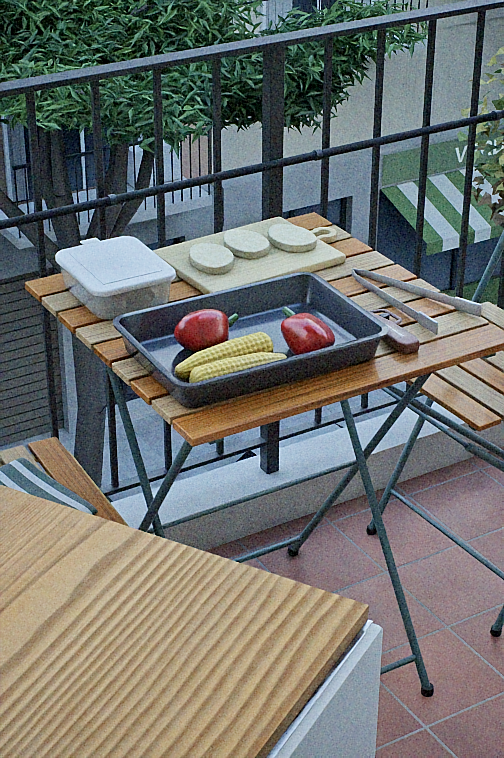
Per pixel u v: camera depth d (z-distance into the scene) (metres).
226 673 1.556
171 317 2.326
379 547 3.076
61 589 1.677
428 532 3.122
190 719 1.496
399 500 3.224
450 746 2.574
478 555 2.889
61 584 1.685
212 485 3.092
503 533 3.120
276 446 3.106
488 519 3.164
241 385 2.160
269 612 1.644
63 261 2.434
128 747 1.461
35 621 1.628
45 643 1.596
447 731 2.606
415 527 3.138
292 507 3.144
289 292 2.418
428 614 2.887
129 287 2.361
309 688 1.546
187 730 1.482
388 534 3.115
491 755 2.556
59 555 1.732
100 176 2.618
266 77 2.717
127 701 1.518
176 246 2.592
